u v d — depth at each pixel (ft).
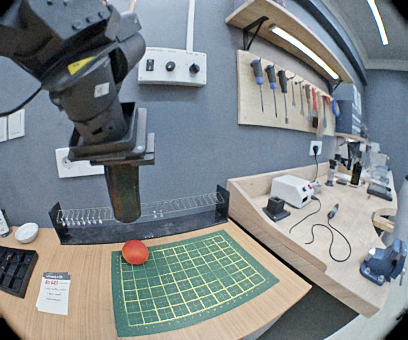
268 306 0.573
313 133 2.455
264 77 1.684
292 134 2.173
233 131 1.728
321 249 0.862
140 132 0.584
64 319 0.289
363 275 0.448
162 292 0.695
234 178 1.762
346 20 2.063
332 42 2.521
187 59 1.226
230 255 1.033
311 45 1.416
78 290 0.538
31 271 0.442
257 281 0.767
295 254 0.896
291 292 0.630
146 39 1.121
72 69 0.238
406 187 1.740
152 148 0.625
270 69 1.555
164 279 0.798
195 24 1.247
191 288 0.743
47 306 0.293
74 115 0.335
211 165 1.710
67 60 0.259
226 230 1.366
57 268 0.623
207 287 0.752
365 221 1.004
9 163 0.738
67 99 0.278
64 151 1.041
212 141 1.652
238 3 1.155
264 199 1.837
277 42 1.630
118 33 0.310
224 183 1.831
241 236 1.268
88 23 0.190
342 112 2.665
